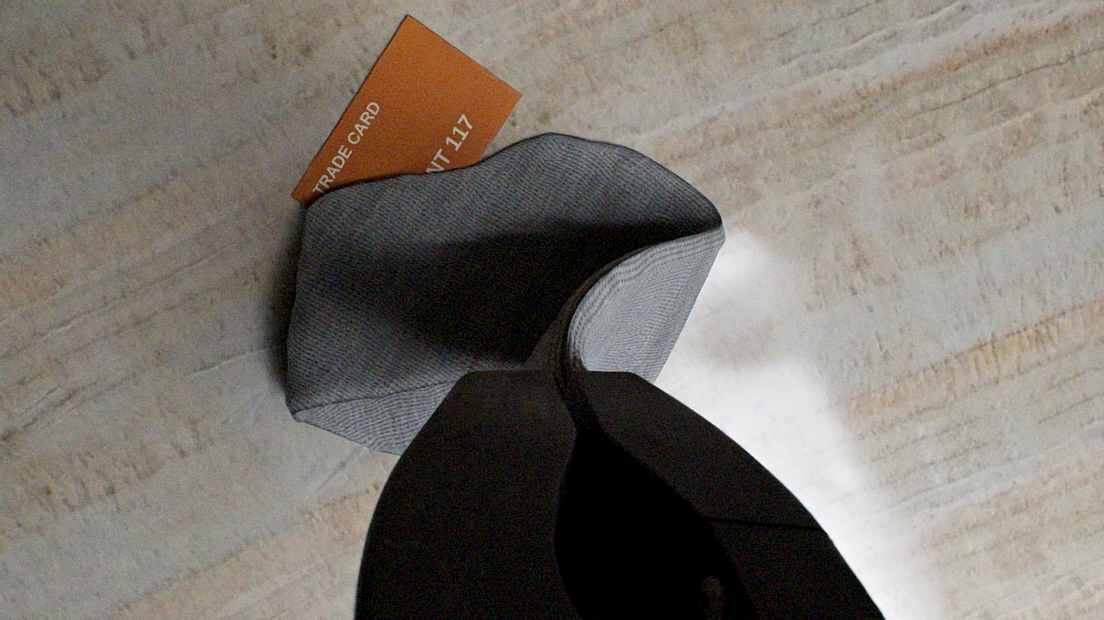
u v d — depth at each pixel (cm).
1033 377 34.3
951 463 34.5
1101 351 34.3
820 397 33.8
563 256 31.5
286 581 33.3
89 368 31.7
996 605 35.5
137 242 31.2
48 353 31.5
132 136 30.7
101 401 31.9
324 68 30.9
